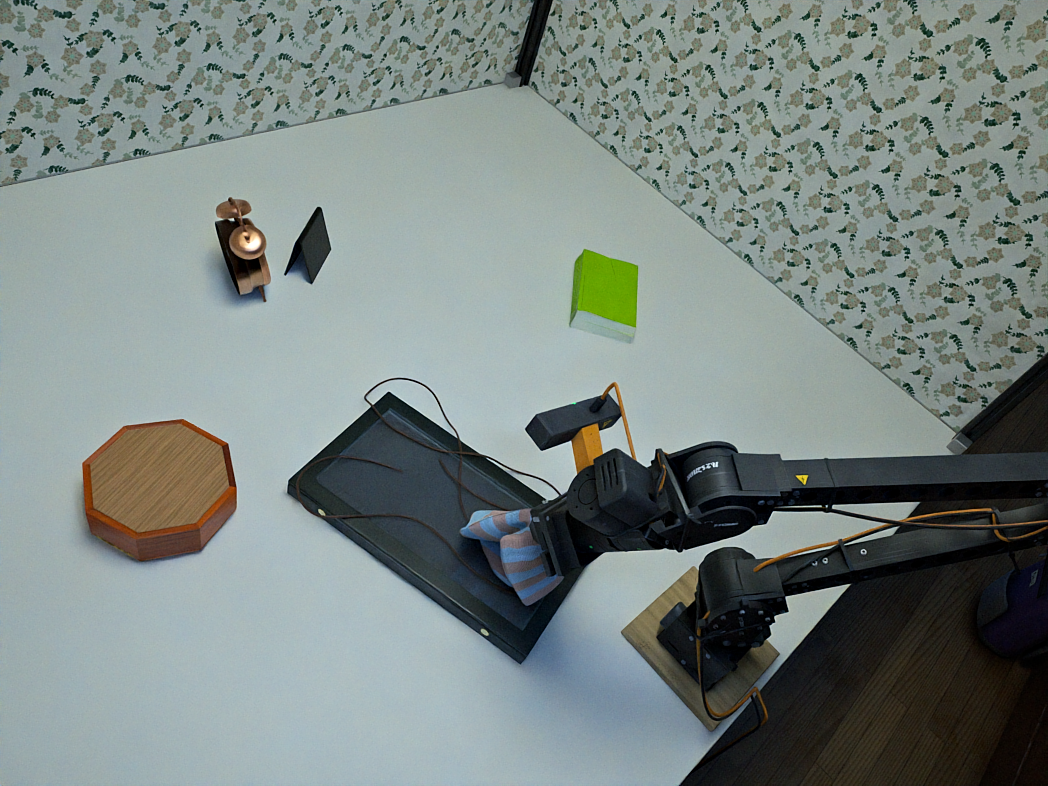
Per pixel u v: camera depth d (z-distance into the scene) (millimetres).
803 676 2016
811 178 1499
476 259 1435
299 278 1281
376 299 1298
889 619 2211
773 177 1554
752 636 925
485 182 1601
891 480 736
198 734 815
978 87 1246
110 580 891
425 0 1554
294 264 1299
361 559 991
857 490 737
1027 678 2210
